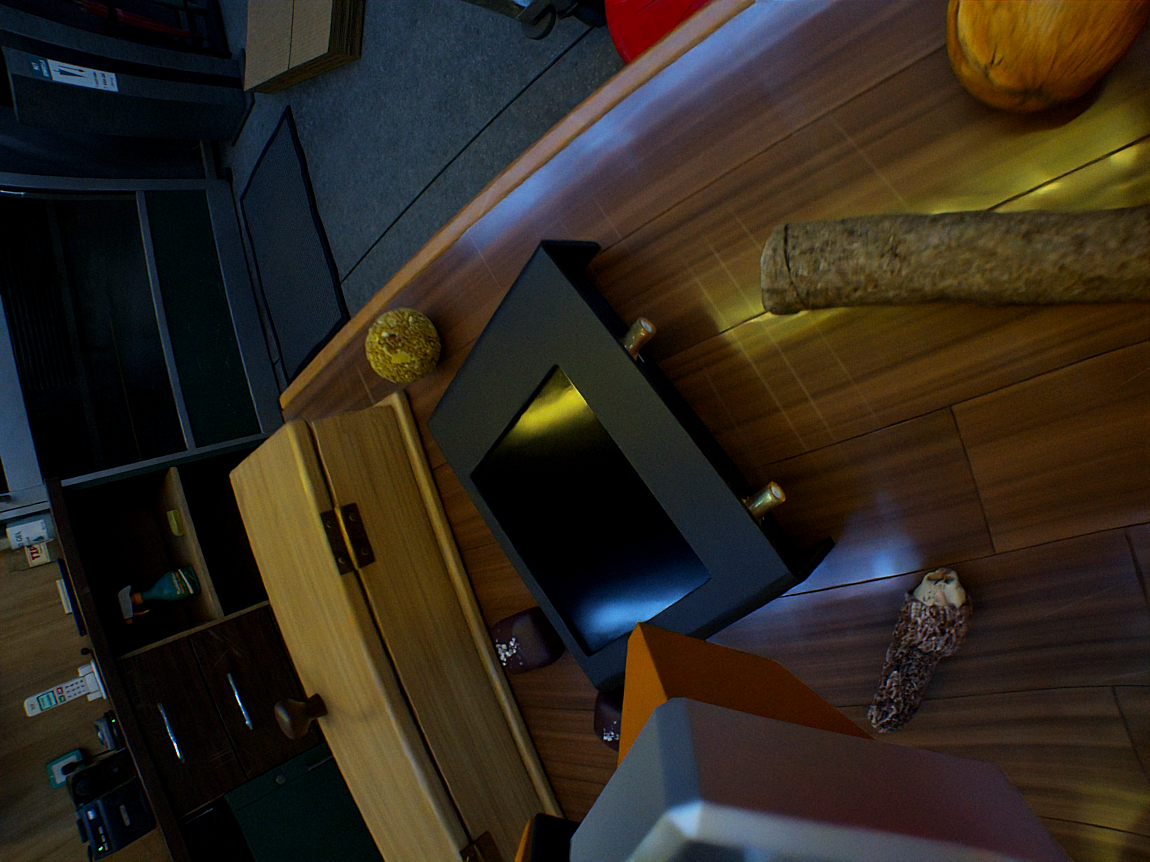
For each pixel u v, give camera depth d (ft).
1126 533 0.385
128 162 6.598
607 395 0.573
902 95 0.431
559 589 0.679
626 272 0.649
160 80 5.737
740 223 0.554
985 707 0.475
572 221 0.682
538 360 0.621
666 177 0.594
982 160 0.405
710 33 0.529
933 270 0.403
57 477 3.775
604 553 0.624
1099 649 0.407
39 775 4.266
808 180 0.503
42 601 4.634
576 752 0.872
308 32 4.773
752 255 0.554
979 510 0.460
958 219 0.392
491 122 4.008
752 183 0.537
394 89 4.603
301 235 5.998
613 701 0.741
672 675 0.186
